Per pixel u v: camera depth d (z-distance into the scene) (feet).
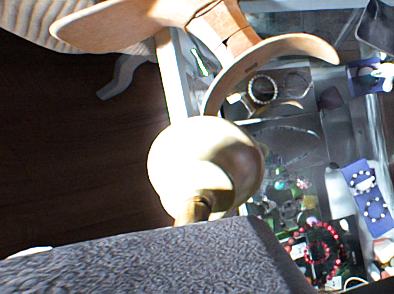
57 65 3.579
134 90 3.761
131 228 3.787
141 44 2.101
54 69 3.573
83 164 3.640
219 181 0.614
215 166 0.615
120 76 3.371
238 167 0.695
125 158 3.750
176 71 1.308
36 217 3.571
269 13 2.687
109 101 3.691
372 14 1.532
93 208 3.676
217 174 0.613
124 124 3.739
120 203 3.747
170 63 1.300
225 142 0.709
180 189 0.585
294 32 3.970
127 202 3.767
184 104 1.323
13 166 3.523
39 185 3.564
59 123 3.583
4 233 3.536
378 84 2.409
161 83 3.845
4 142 3.508
